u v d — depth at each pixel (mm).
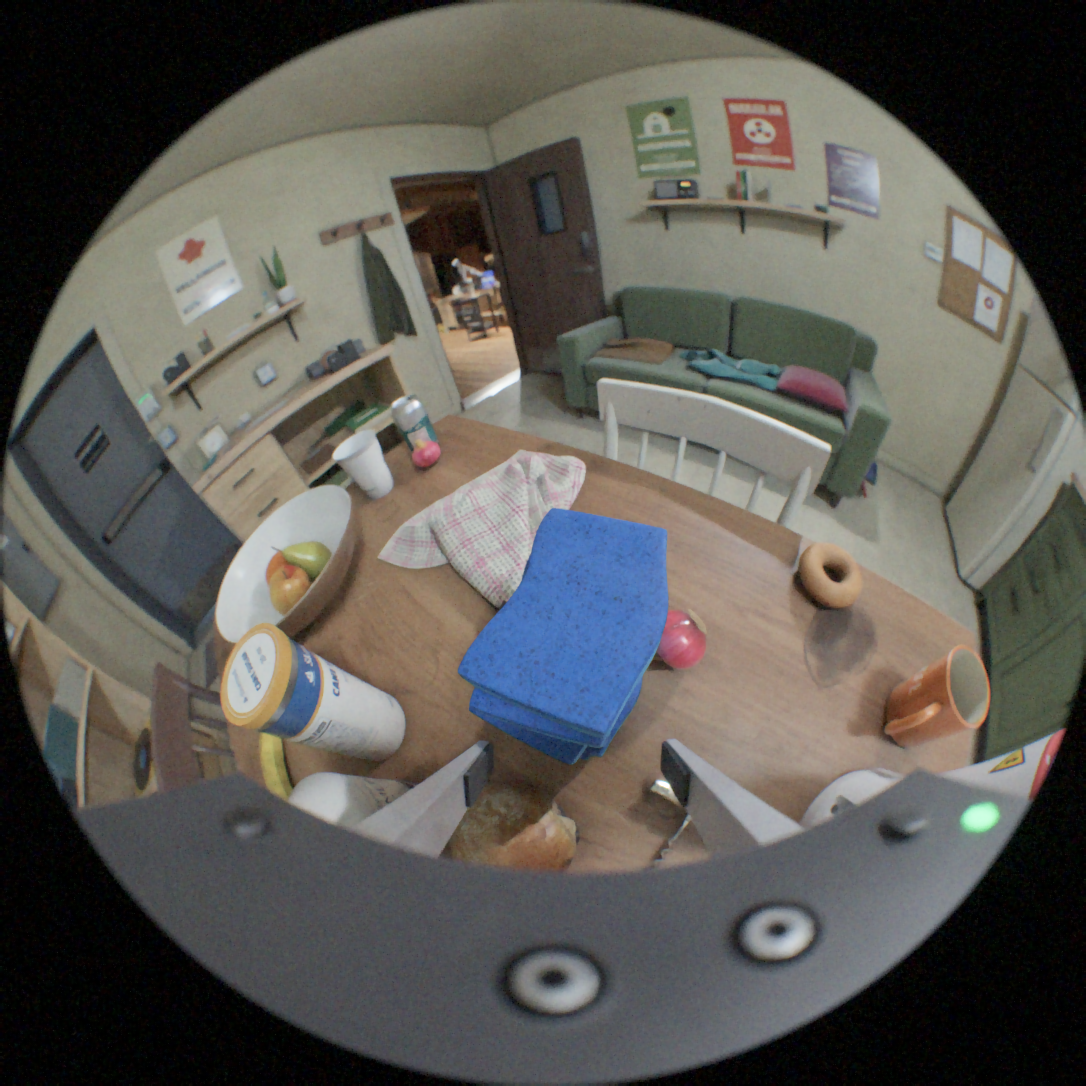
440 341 2057
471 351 4029
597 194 1329
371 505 538
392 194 1114
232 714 129
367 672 321
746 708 233
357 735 208
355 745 208
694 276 1477
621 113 712
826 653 240
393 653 334
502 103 755
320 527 460
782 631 270
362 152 754
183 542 1227
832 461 1080
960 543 763
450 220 5479
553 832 167
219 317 841
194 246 457
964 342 472
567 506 430
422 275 5993
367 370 1692
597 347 1730
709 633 290
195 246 462
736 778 195
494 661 120
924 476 1126
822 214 602
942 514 994
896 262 541
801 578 290
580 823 198
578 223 1493
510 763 242
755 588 309
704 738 226
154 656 922
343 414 1713
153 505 978
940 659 128
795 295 1145
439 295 6644
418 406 541
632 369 1515
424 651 331
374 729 227
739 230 1059
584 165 1125
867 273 726
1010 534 395
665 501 417
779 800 169
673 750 98
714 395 1300
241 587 368
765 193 773
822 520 1195
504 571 352
